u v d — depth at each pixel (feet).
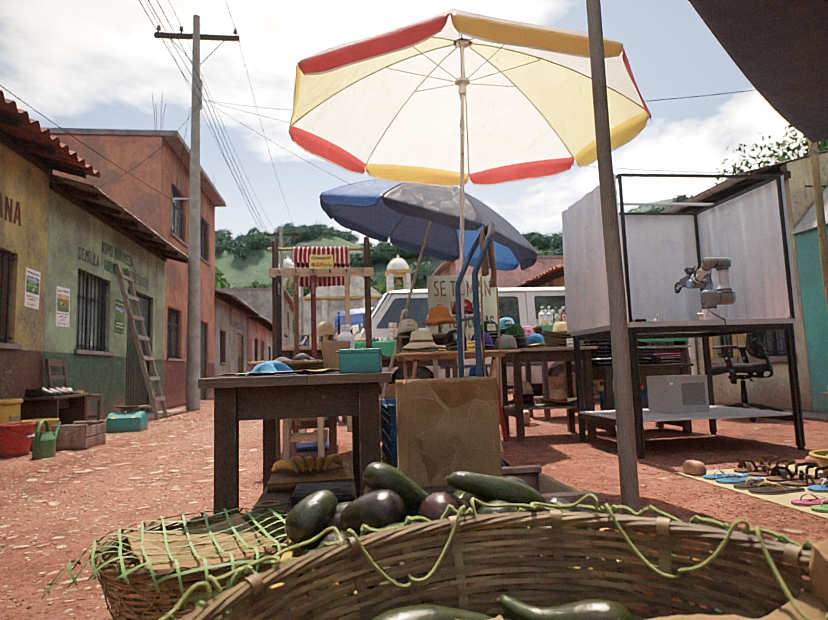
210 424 23.852
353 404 5.209
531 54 9.354
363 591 2.607
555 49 6.843
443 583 2.737
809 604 2.121
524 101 10.551
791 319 12.699
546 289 30.290
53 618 4.884
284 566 2.438
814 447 12.710
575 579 2.705
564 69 9.357
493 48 9.528
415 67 9.922
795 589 2.183
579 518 2.749
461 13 6.672
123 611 3.582
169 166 39.487
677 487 9.121
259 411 5.094
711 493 8.666
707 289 13.394
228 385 4.908
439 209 13.066
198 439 18.387
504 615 2.718
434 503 3.170
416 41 6.703
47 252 21.972
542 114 10.695
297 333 12.517
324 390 5.189
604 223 5.366
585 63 8.694
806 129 10.309
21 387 20.007
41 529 7.840
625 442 5.088
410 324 14.310
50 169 22.113
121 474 12.133
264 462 8.062
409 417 4.317
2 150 19.126
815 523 6.936
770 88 8.675
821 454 9.967
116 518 8.302
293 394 5.149
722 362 25.230
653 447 13.493
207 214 50.900
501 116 10.953
